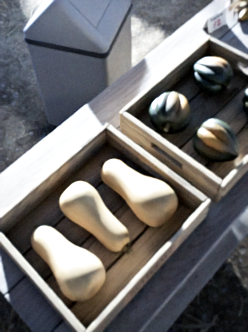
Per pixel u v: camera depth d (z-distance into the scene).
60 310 0.928
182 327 1.587
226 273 1.689
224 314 1.598
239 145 1.238
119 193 1.131
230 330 1.563
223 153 1.141
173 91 1.394
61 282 0.969
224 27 1.576
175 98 1.222
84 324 0.985
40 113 2.315
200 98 1.363
